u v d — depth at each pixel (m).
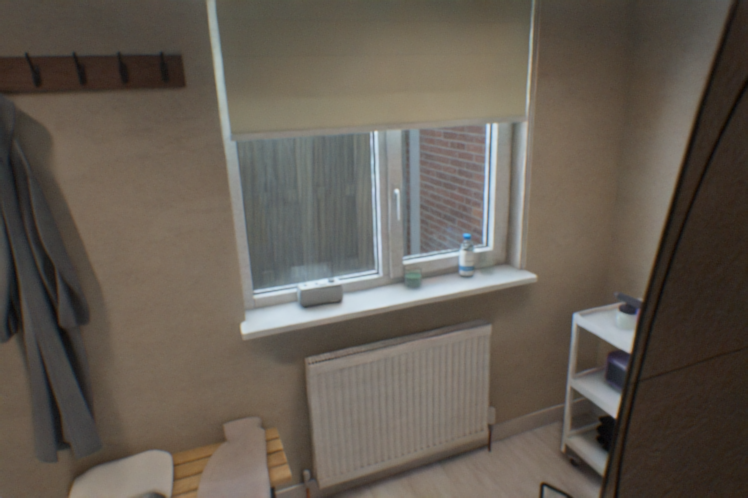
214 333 1.941
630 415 1.385
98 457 1.905
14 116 1.440
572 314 2.624
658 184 2.272
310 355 2.121
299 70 1.778
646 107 2.274
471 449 2.600
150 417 1.938
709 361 1.462
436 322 2.316
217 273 1.883
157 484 1.745
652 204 2.316
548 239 2.428
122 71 1.581
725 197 1.231
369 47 1.848
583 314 2.249
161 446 1.986
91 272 1.723
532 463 2.489
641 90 2.286
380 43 1.859
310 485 2.287
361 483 2.394
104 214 1.689
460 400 2.371
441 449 2.405
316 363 2.036
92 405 1.813
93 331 1.777
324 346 2.134
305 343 2.097
